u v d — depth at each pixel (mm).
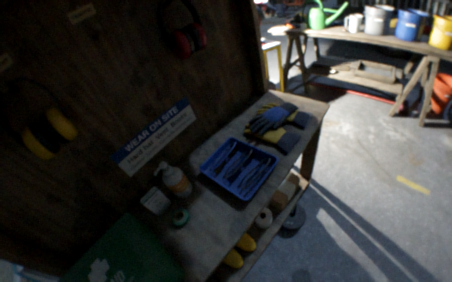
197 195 630
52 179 414
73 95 396
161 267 374
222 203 585
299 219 1118
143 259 396
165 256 441
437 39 858
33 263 354
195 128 780
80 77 393
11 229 338
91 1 333
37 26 270
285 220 1140
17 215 349
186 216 562
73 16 319
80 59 376
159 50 529
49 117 311
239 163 677
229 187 616
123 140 555
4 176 308
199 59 657
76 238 517
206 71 705
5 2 182
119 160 567
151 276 362
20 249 341
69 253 506
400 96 1343
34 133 295
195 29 499
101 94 452
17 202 345
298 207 1176
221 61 741
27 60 283
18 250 331
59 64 342
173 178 563
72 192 471
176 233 547
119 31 418
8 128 264
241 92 922
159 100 602
